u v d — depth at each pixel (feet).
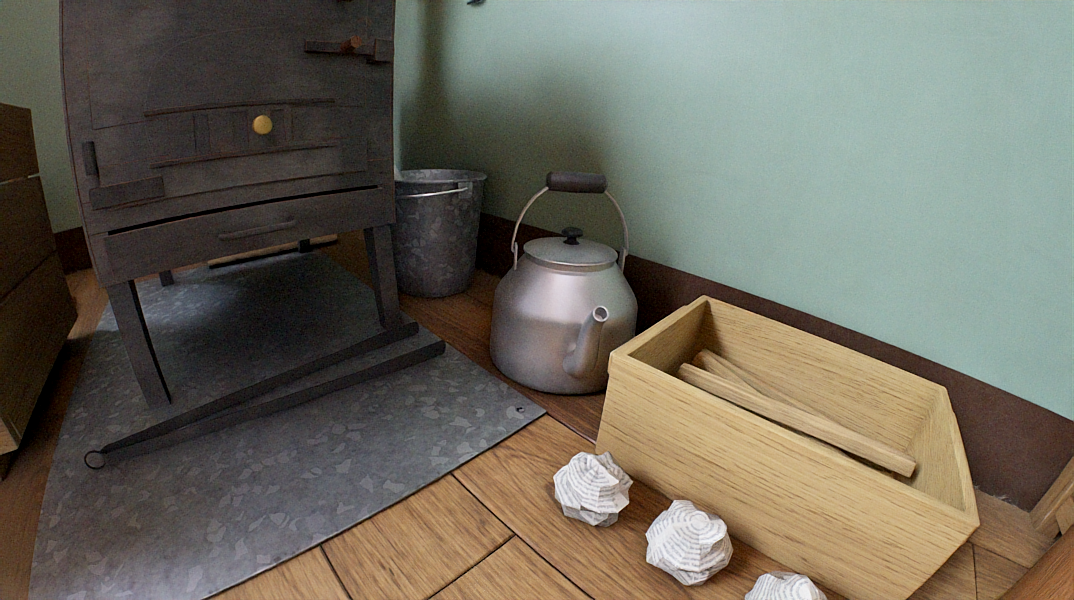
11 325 0.740
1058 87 0.478
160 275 2.001
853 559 0.635
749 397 1.060
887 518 0.574
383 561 0.776
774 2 1.028
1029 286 0.681
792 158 1.174
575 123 1.788
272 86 1.067
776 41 1.077
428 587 0.733
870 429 1.055
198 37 0.831
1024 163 0.624
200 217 1.034
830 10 0.911
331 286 2.206
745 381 1.241
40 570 0.435
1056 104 0.499
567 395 1.433
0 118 0.685
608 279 1.398
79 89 0.635
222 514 0.781
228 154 1.030
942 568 0.644
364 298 2.079
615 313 1.374
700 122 1.375
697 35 1.265
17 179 0.930
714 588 0.738
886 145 0.934
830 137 1.059
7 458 0.631
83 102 0.658
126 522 0.659
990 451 0.817
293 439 1.078
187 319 1.686
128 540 0.619
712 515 0.805
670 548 0.740
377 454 1.077
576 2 1.572
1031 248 0.659
